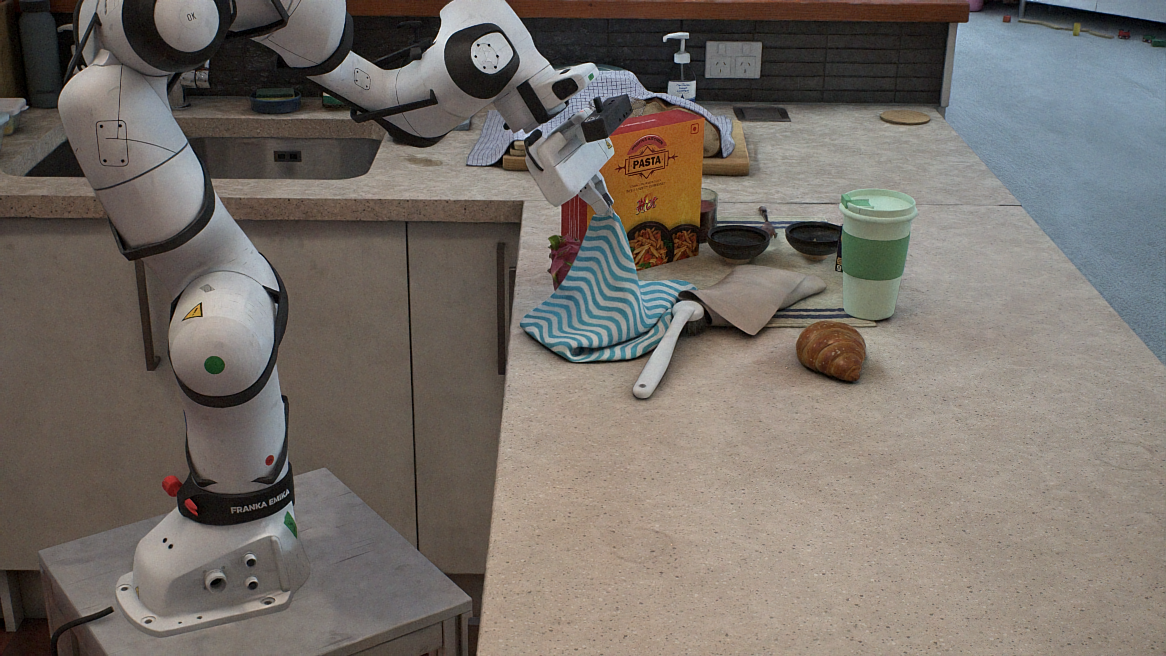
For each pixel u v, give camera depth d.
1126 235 5.079
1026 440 1.664
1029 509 1.519
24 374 2.601
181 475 2.682
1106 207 5.365
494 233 2.501
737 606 1.349
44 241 2.504
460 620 1.714
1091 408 1.743
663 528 1.476
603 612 1.337
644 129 2.063
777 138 2.830
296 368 2.599
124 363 2.594
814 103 3.076
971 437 1.669
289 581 1.703
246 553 1.663
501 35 1.773
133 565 1.698
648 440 1.653
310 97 3.069
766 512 1.507
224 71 3.047
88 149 1.488
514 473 1.578
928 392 1.779
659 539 1.456
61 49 3.028
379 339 2.577
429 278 2.533
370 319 2.562
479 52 1.739
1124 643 1.302
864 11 2.973
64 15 3.001
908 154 2.738
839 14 2.976
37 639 2.814
